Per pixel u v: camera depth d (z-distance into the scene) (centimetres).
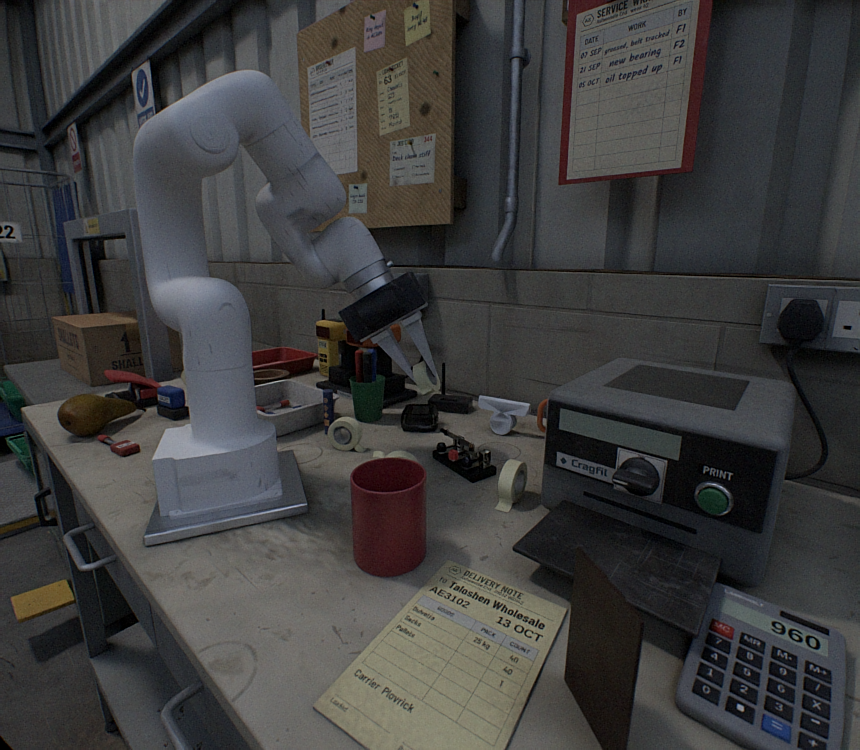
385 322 68.2
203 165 49.0
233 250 182.7
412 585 43.8
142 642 111.0
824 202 65.6
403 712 31.0
